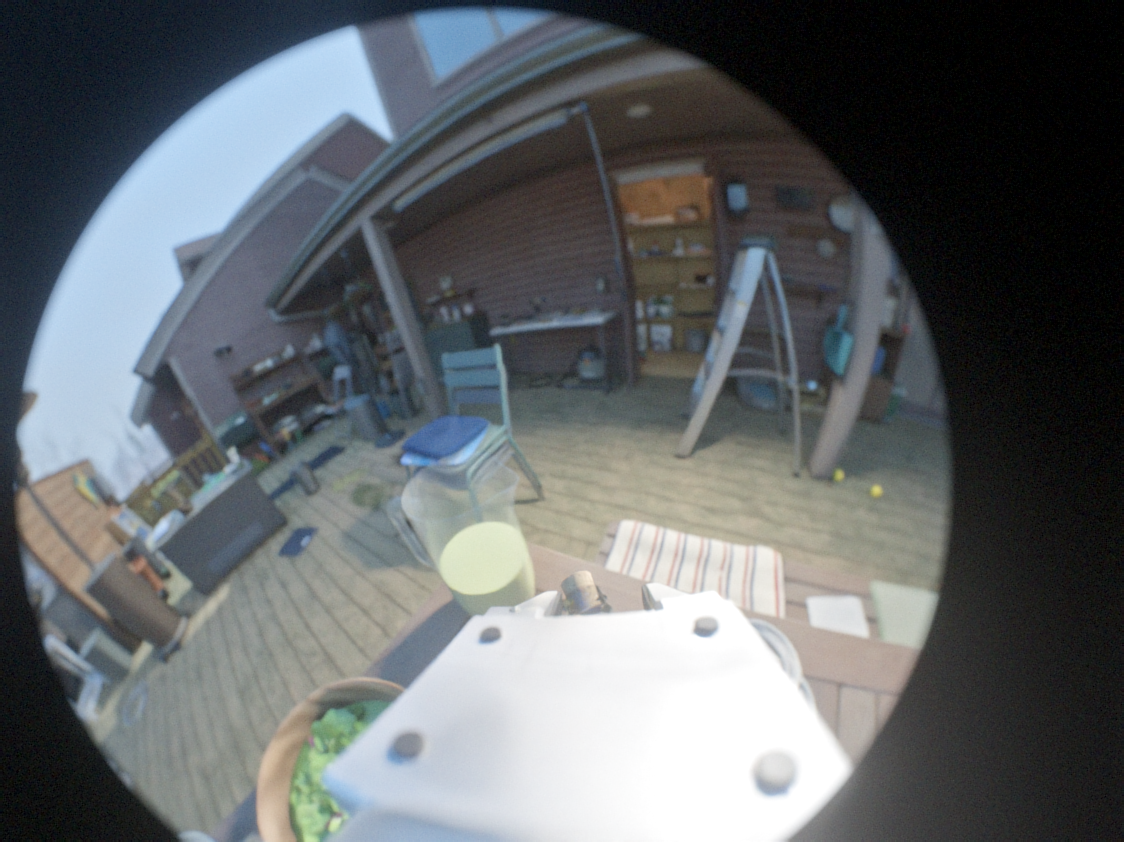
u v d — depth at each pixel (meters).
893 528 0.615
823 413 1.422
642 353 3.321
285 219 3.201
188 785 0.525
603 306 2.573
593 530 1.380
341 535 1.900
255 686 1.027
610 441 1.946
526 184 2.085
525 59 0.513
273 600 1.520
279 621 1.370
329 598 1.448
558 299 2.806
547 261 2.570
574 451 1.966
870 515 0.743
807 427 1.398
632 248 2.666
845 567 0.677
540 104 0.745
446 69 1.187
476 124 0.949
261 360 3.694
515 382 3.478
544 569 0.444
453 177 1.747
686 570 0.619
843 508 0.863
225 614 1.490
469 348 3.465
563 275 2.587
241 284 3.097
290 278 2.755
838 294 0.982
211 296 2.795
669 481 1.479
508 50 0.906
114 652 1.003
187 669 1.120
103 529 1.619
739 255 1.005
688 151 1.145
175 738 0.721
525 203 2.241
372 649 1.142
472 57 1.025
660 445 1.754
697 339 2.862
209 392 3.185
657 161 1.355
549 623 0.069
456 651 0.063
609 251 2.171
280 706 0.936
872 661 0.129
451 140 1.075
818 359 1.479
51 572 0.687
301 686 1.020
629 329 2.221
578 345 3.024
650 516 1.334
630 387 2.582
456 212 2.639
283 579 1.665
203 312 2.774
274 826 0.129
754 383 1.919
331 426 4.346
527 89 0.687
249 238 2.893
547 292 2.820
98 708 0.728
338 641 1.205
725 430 1.673
